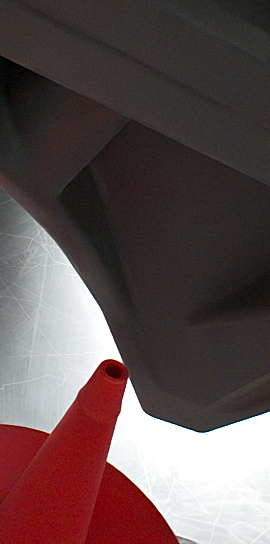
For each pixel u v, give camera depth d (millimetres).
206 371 149
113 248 121
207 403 157
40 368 385
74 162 92
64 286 420
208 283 129
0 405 366
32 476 106
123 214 118
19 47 73
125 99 77
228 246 122
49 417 369
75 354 395
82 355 396
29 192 95
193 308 134
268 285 124
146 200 116
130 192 115
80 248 107
